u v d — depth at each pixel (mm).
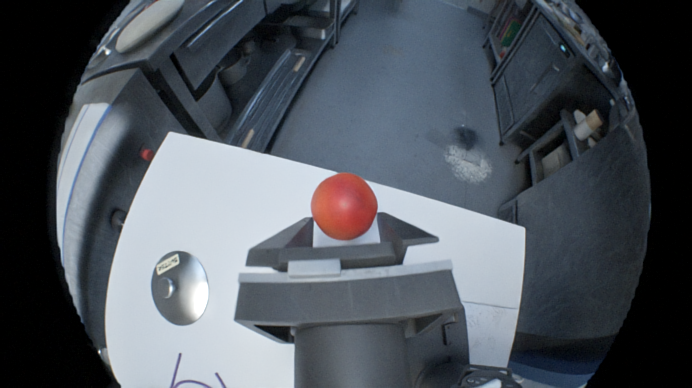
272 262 101
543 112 1039
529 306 714
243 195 276
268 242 118
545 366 423
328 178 183
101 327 203
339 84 1452
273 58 1247
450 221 285
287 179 288
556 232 691
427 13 2033
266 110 1086
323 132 1299
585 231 538
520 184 1295
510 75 1314
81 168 177
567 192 669
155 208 258
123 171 281
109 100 213
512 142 1371
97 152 209
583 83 718
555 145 1212
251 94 1125
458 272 262
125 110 247
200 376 190
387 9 1967
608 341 369
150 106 303
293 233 136
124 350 173
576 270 535
